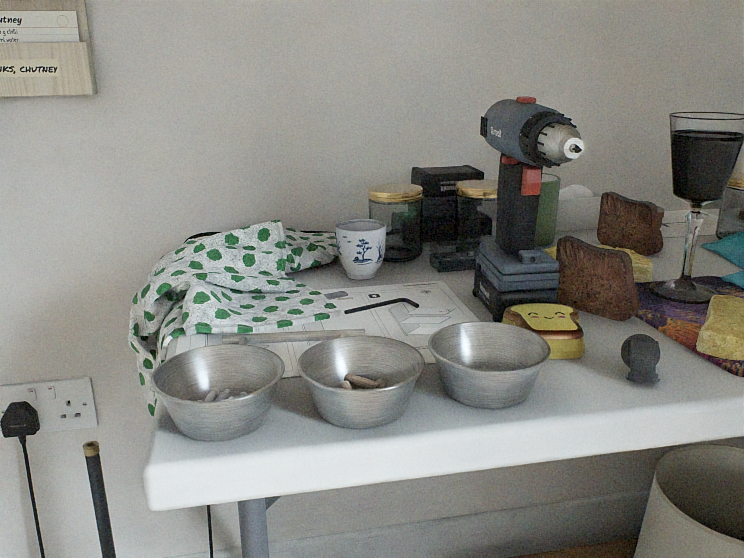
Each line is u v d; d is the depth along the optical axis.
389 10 0.991
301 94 1.004
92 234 1.010
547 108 0.617
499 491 1.314
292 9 0.965
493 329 0.586
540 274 0.673
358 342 0.561
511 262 0.671
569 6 1.040
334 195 1.063
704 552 1.022
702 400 0.537
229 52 0.966
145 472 0.457
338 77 1.007
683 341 0.634
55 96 0.941
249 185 1.032
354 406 0.483
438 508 1.298
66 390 1.069
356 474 0.488
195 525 1.205
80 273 1.025
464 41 1.026
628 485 1.373
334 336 0.644
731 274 0.800
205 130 0.994
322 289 0.790
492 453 0.505
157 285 0.726
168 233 1.031
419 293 0.769
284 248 0.821
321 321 0.693
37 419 1.068
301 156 1.033
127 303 1.053
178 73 0.962
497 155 1.094
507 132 0.639
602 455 1.335
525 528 1.337
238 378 0.547
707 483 1.255
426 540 1.298
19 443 1.092
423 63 1.025
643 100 1.113
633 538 1.284
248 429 0.489
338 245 0.810
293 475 0.478
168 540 1.204
